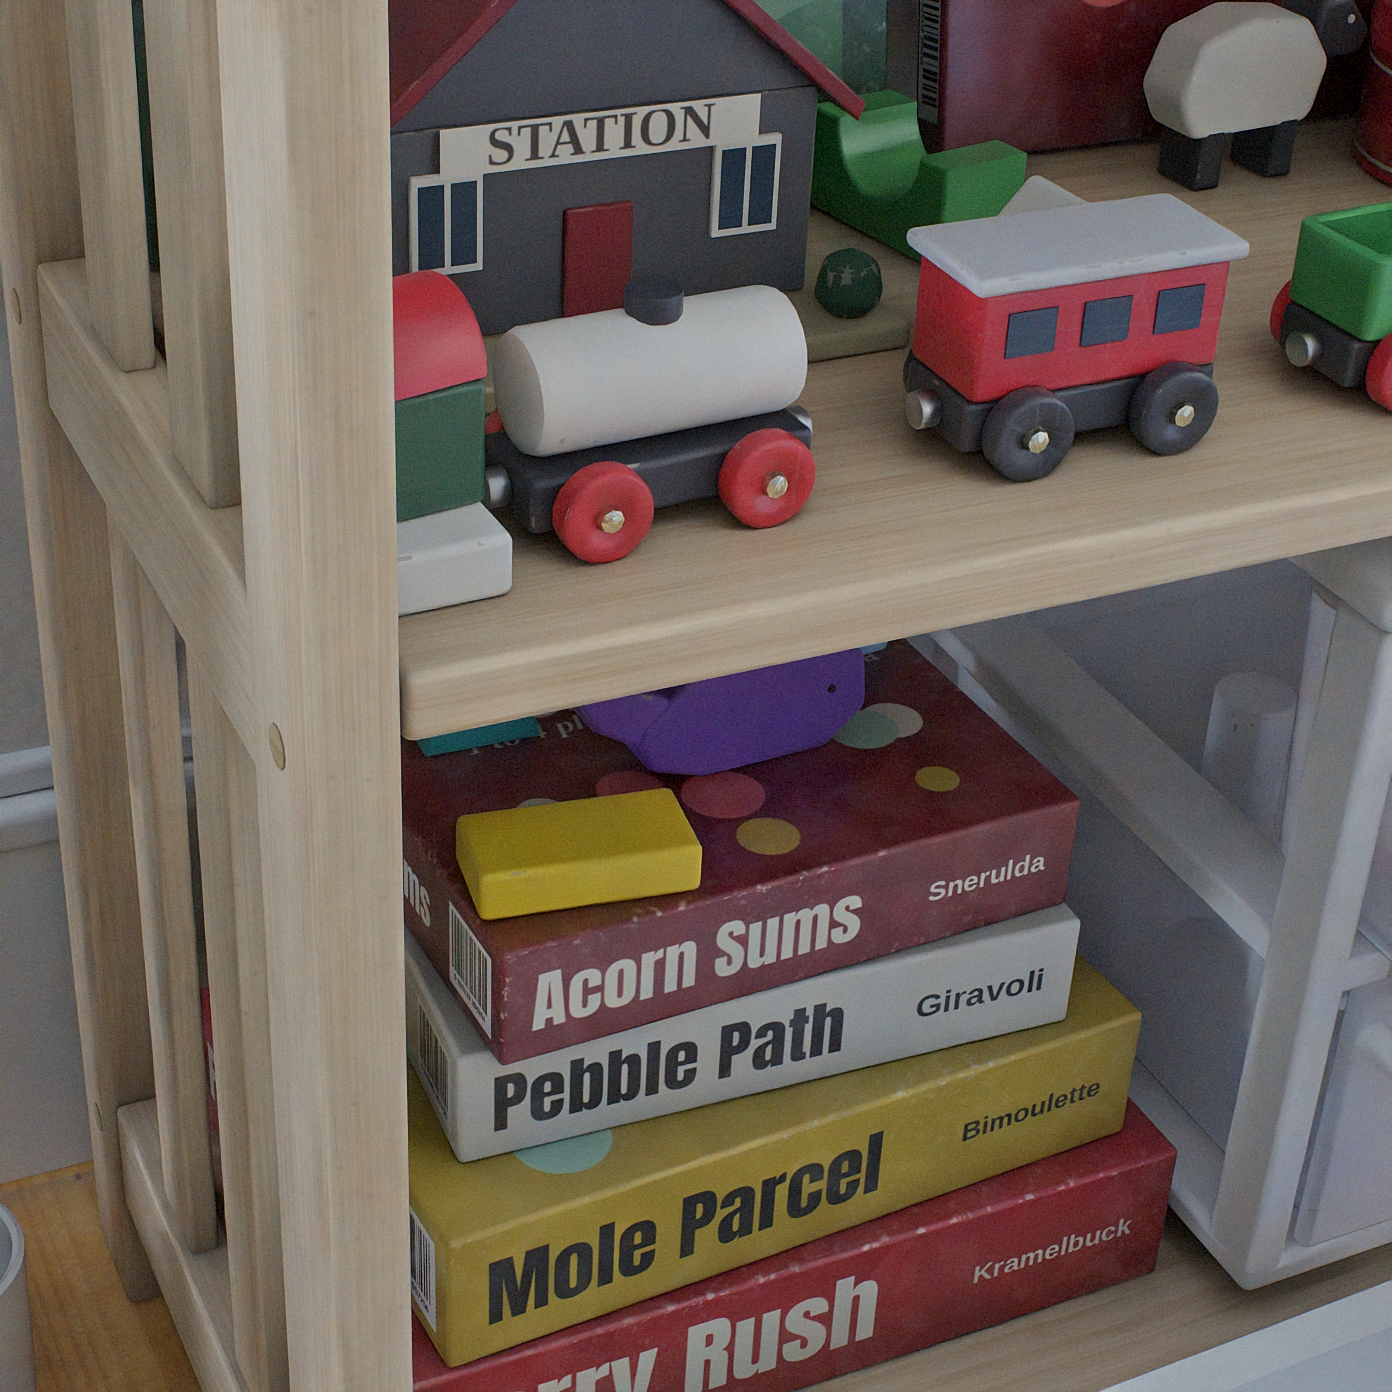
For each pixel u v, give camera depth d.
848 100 0.698
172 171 0.593
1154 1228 0.854
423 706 0.567
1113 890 0.901
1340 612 0.725
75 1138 1.025
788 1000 0.760
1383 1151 0.825
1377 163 0.848
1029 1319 0.847
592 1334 0.760
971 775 0.784
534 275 0.692
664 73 0.679
